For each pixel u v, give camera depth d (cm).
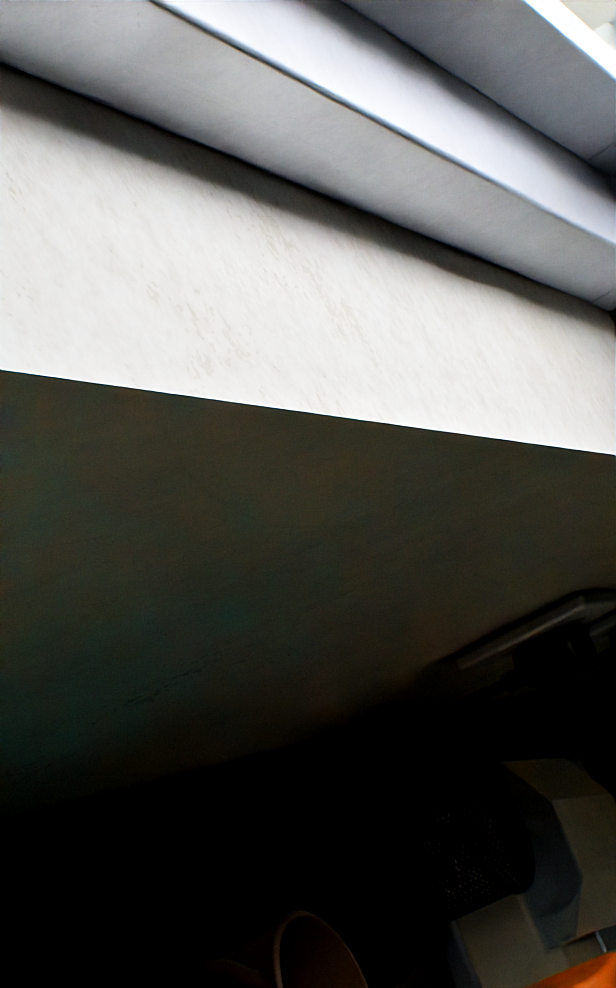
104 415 32.3
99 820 86.9
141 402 32.5
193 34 35.4
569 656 97.8
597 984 87.0
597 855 110.1
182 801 94.2
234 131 40.3
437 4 48.1
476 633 94.6
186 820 93.6
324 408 39.1
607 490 67.2
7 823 83.0
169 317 34.4
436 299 51.1
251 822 99.2
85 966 80.5
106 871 85.4
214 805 96.7
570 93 58.4
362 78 43.8
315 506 47.4
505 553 71.2
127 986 82.4
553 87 57.3
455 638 92.5
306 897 100.3
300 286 41.7
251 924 94.1
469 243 55.3
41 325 29.8
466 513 58.6
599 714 171.6
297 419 38.3
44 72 34.2
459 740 138.7
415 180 48.2
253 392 36.1
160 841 90.6
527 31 52.3
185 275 36.1
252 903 95.2
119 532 40.9
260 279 39.7
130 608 49.4
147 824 90.3
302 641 69.7
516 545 70.5
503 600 85.9
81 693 58.8
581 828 110.1
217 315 36.5
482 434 48.3
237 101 39.0
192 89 37.5
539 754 137.1
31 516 36.4
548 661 98.3
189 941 88.4
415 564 63.9
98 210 34.1
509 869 108.5
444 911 101.1
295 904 98.9
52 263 31.3
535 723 155.2
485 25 50.7
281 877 99.1
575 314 66.0
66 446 33.1
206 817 95.4
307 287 42.1
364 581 62.6
